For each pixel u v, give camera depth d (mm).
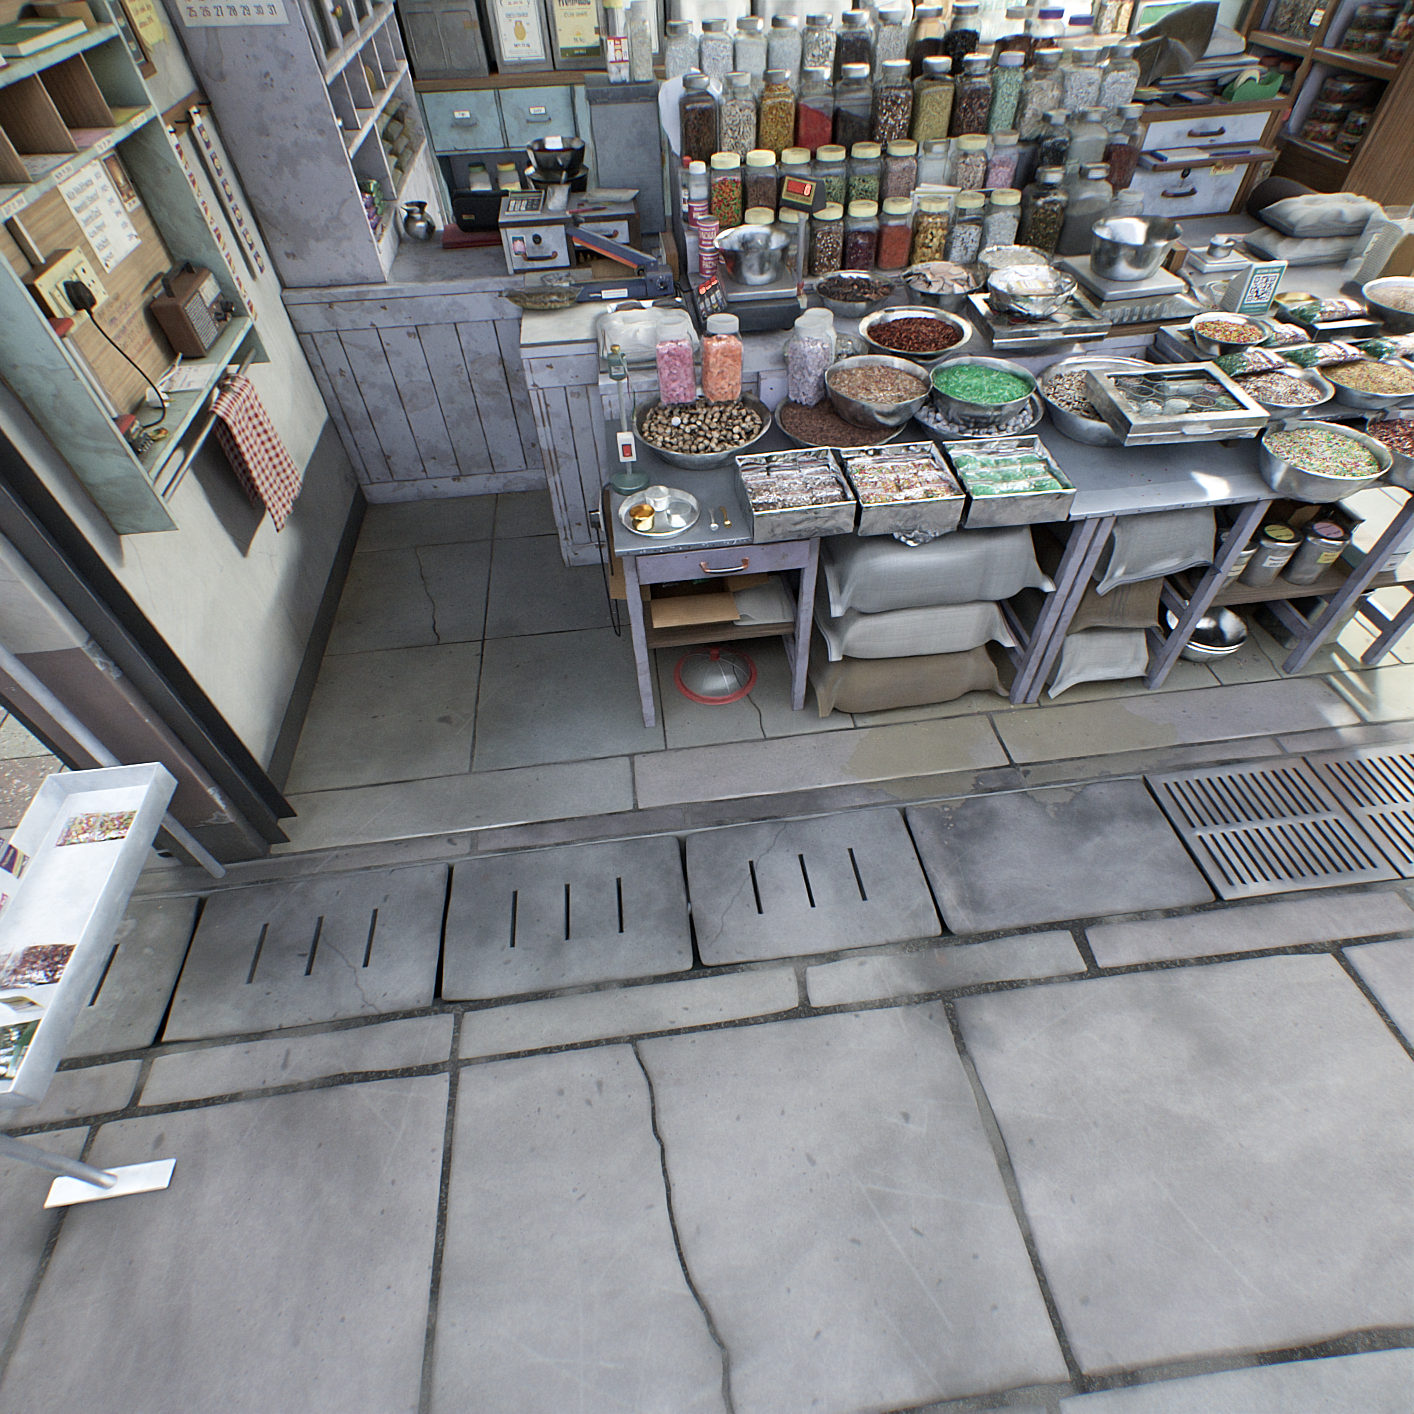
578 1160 1545
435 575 2803
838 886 1929
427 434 2937
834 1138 1559
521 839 2045
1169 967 1778
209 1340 1383
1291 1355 1337
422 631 2602
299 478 2225
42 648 1464
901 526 1749
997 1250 1434
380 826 2084
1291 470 1740
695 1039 1692
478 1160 1550
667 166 3655
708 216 2389
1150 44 2563
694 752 2224
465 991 1777
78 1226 1503
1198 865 2132
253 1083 1661
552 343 2236
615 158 2641
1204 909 1871
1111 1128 1560
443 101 3392
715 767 2186
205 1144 1587
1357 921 1839
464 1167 1543
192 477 1908
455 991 1778
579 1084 1638
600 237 2307
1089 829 2019
